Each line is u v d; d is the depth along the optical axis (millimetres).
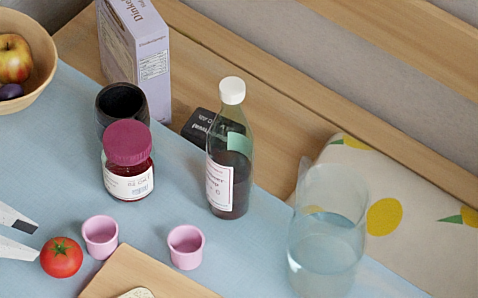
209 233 1652
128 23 1947
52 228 1651
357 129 2143
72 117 1772
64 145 1740
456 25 1811
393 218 1942
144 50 1954
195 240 1624
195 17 2303
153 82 2027
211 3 2295
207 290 1577
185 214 1670
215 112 2159
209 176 1602
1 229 1647
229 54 2246
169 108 2103
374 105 2174
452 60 1865
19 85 1744
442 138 2107
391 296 1596
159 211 1673
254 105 2171
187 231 1614
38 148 1735
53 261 1566
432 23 1840
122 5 1971
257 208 1679
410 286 1606
